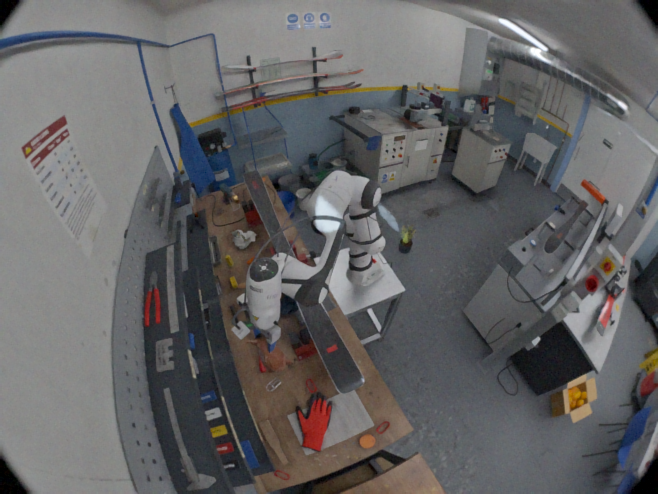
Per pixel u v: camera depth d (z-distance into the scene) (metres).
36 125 0.177
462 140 3.006
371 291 1.311
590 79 1.233
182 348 0.463
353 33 2.241
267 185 1.864
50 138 0.233
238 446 0.418
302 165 3.167
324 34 2.147
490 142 2.567
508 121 3.811
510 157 4.145
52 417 0.101
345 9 1.973
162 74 1.319
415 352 1.802
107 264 0.433
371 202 0.798
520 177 3.693
